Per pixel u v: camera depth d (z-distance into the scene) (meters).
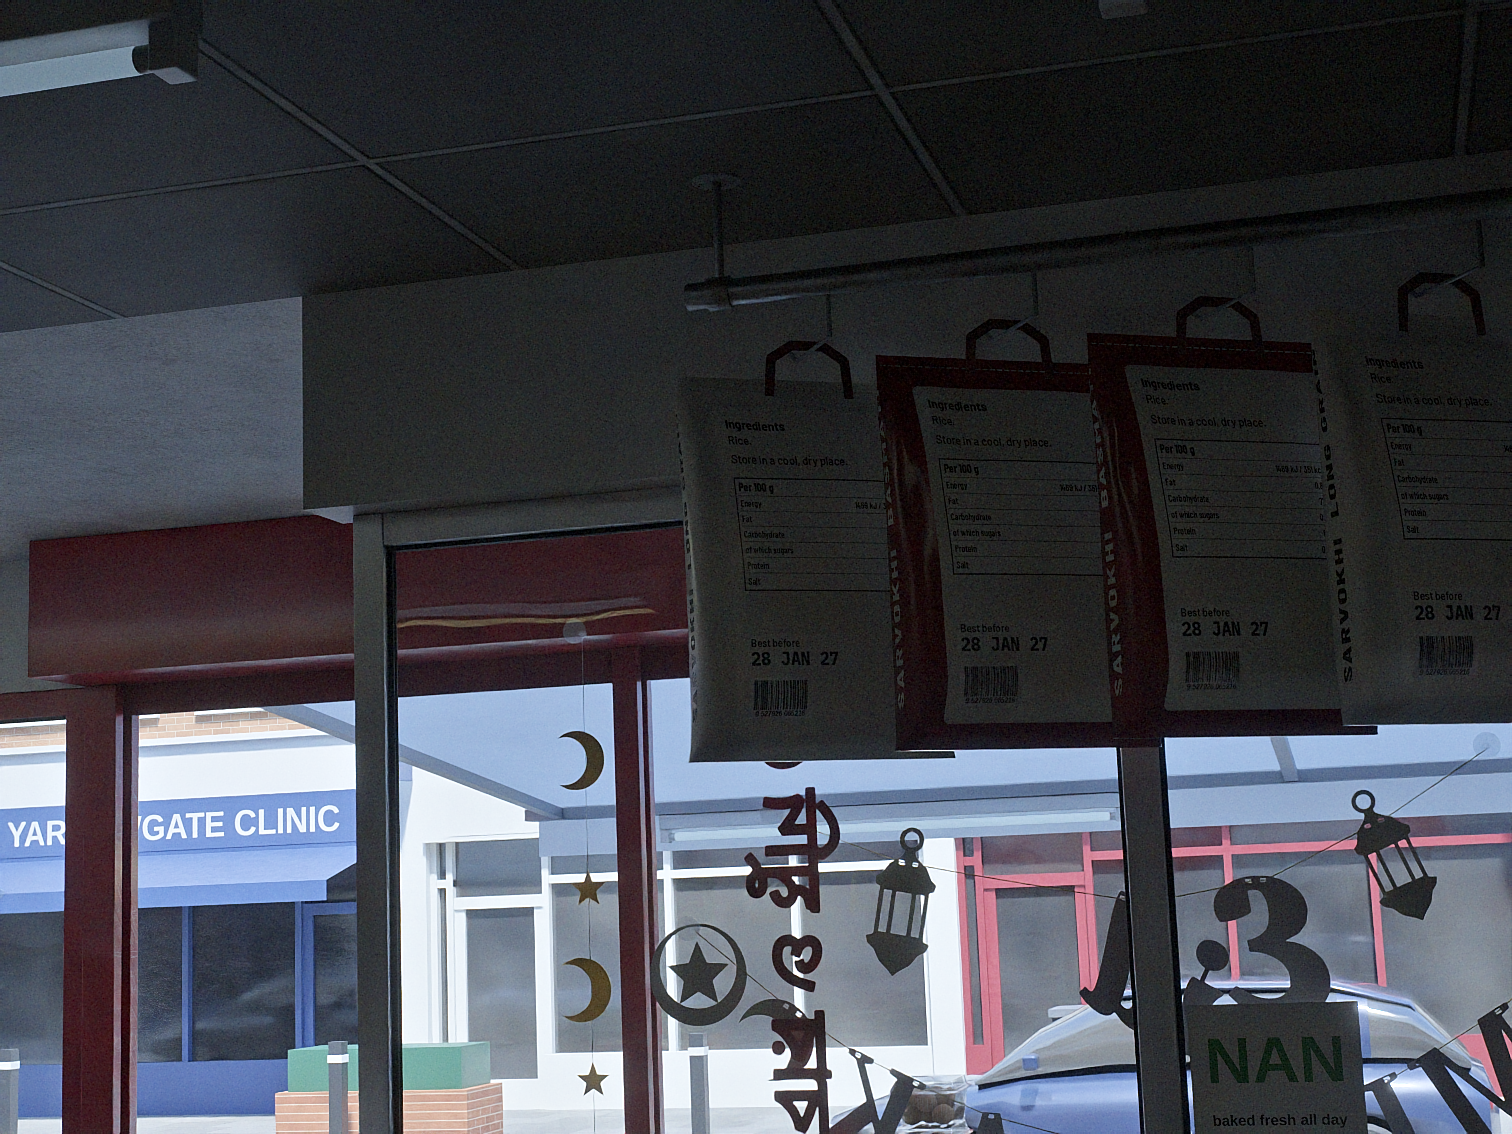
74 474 4.187
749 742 2.522
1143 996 2.686
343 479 3.004
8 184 2.564
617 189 2.663
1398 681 2.319
